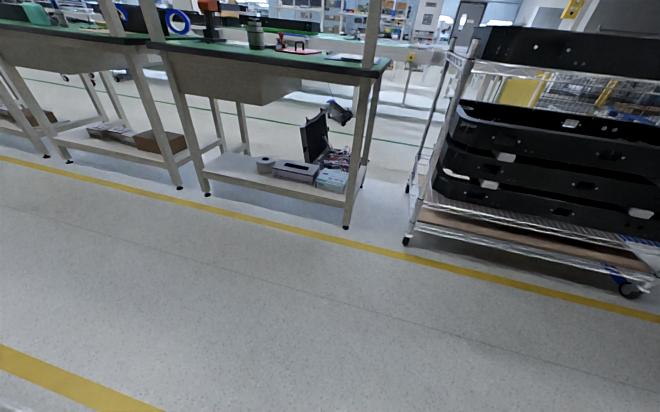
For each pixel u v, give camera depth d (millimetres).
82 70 1310
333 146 2313
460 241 1370
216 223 1325
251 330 885
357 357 841
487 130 922
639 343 967
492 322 988
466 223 1208
